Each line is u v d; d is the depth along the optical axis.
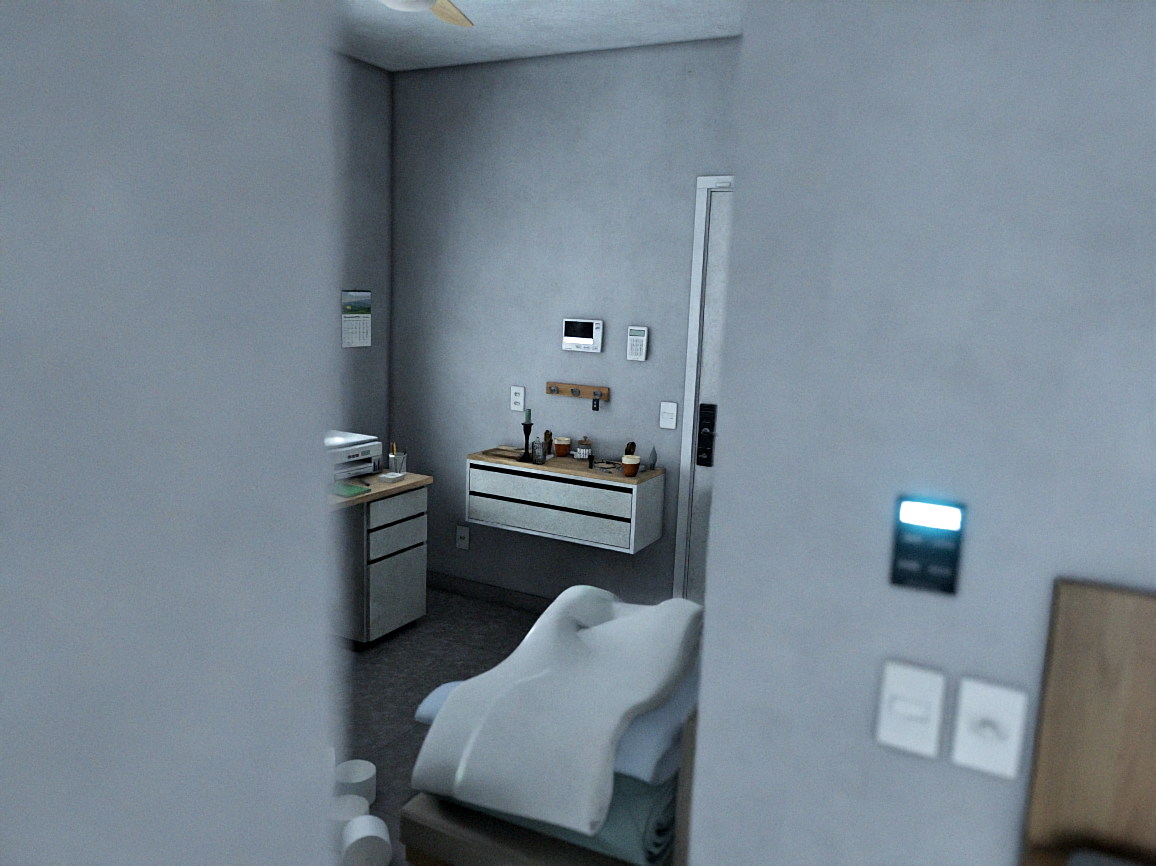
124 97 0.283
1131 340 1.041
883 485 1.198
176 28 0.296
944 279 1.131
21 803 0.278
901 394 1.173
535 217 4.207
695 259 3.833
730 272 1.266
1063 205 1.058
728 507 1.310
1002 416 1.117
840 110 1.168
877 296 1.173
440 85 4.380
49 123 0.263
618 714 1.883
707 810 1.386
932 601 1.185
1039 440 1.100
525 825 1.922
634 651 2.234
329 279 0.371
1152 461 1.045
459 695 2.062
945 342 1.139
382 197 4.549
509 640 4.109
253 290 0.336
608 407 4.137
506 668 2.231
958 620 1.172
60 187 0.268
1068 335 1.072
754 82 1.218
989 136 1.088
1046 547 1.111
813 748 1.290
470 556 4.636
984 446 1.132
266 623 0.361
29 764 0.279
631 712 1.906
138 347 0.296
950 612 1.176
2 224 0.254
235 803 0.356
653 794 1.823
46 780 0.284
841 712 1.264
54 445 0.275
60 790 0.289
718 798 1.375
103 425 0.288
